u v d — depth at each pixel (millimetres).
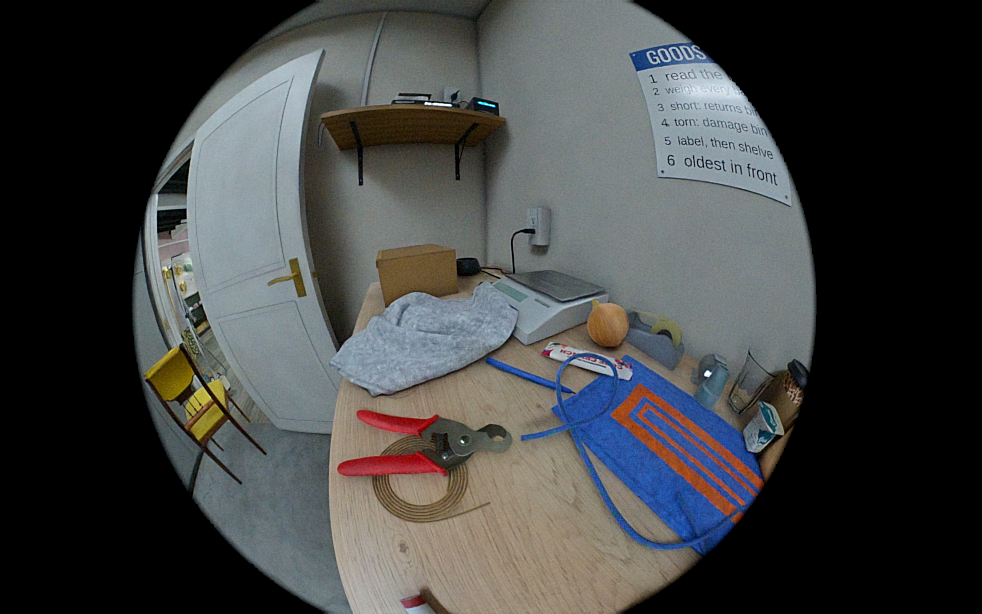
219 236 284
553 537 65
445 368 251
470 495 111
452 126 530
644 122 169
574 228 464
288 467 508
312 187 534
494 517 91
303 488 439
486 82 541
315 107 351
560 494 101
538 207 571
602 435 144
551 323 316
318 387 693
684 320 229
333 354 659
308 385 672
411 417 191
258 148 239
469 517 91
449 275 540
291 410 691
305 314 564
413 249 592
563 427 155
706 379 126
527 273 503
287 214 412
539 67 289
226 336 424
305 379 657
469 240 937
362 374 228
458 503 103
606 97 204
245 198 301
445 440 166
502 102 523
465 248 944
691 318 214
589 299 349
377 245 766
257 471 351
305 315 565
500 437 168
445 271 530
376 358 256
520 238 705
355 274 767
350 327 838
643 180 243
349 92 388
